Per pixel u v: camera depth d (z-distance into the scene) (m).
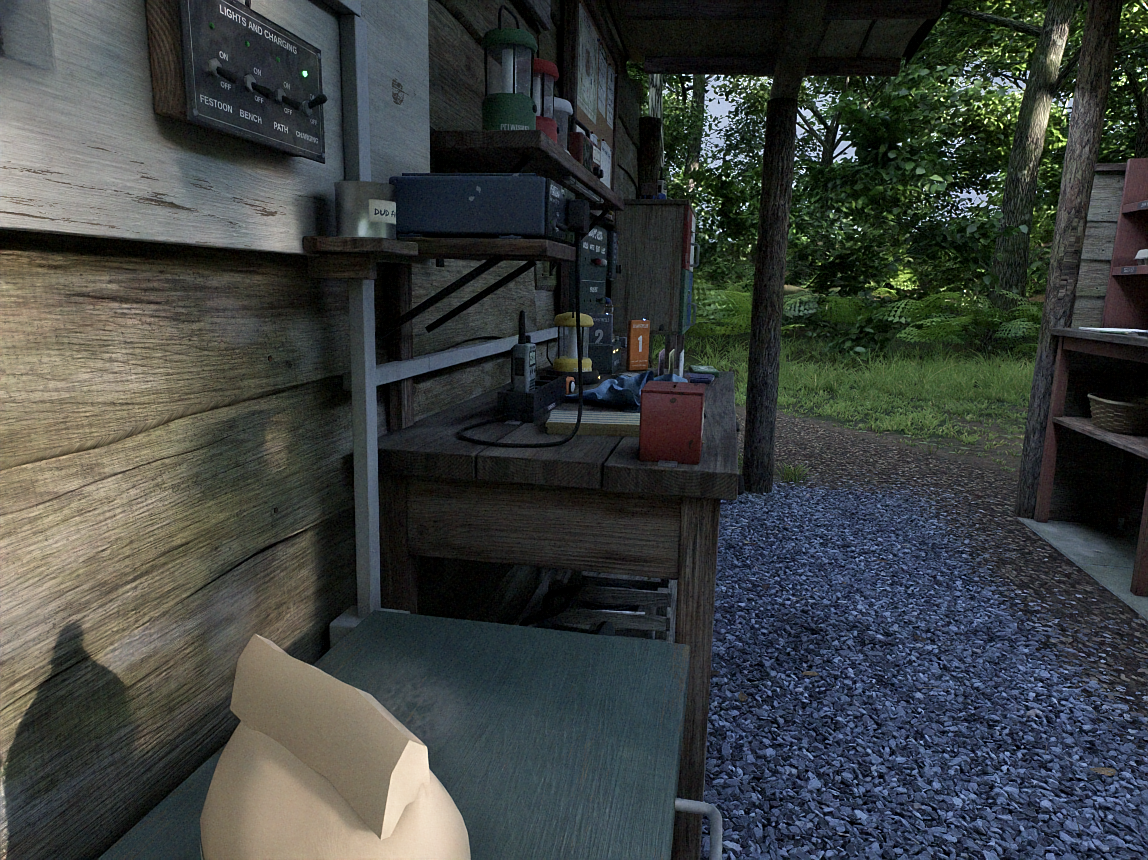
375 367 0.985
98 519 0.650
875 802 1.636
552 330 2.088
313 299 0.957
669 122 21.305
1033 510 3.651
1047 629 2.455
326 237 0.834
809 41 2.945
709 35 3.489
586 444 1.095
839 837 1.501
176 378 0.722
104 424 0.640
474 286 1.559
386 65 1.015
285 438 0.918
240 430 0.835
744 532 3.340
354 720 0.374
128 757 0.700
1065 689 2.080
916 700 2.012
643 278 3.036
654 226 2.994
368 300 0.955
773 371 3.885
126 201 0.598
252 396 0.843
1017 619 2.524
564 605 1.266
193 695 0.781
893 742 1.813
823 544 3.216
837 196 14.248
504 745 0.713
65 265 0.606
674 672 0.856
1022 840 1.514
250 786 0.401
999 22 12.003
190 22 0.606
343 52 0.895
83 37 0.553
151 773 0.727
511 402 1.250
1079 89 3.362
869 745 1.798
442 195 0.978
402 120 1.071
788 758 1.740
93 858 0.664
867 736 1.838
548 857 0.577
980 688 2.083
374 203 0.841
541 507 1.036
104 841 0.675
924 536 3.347
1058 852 1.479
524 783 0.660
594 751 0.707
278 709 0.414
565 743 0.718
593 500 1.020
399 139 1.065
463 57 1.430
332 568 1.049
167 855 0.573
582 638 0.931
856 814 1.560
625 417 1.217
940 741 1.823
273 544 0.898
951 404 7.400
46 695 0.617
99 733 0.668
